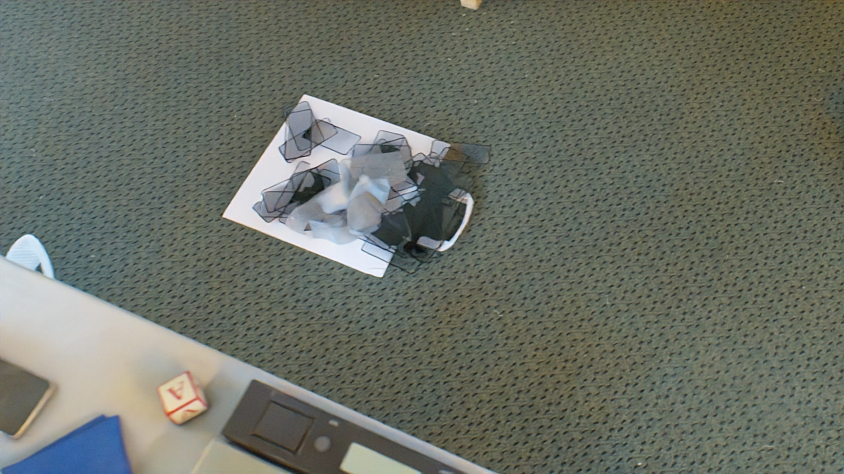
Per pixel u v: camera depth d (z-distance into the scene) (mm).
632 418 1756
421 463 979
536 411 1772
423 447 1025
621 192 2066
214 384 1079
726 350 1830
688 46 2322
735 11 2388
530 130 2182
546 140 2162
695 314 1880
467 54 2337
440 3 2451
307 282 1962
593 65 2297
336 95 2273
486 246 1997
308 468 981
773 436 1724
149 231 2056
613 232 2004
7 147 2217
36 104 2296
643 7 2411
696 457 1707
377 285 1950
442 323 1891
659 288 1919
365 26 2411
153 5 2492
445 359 1844
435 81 2287
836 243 1965
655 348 1839
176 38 2414
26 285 1170
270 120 2234
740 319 1869
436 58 2333
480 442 1740
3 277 1178
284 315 1917
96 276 1992
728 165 2098
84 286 1978
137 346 1113
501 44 2353
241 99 2278
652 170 2099
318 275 1971
